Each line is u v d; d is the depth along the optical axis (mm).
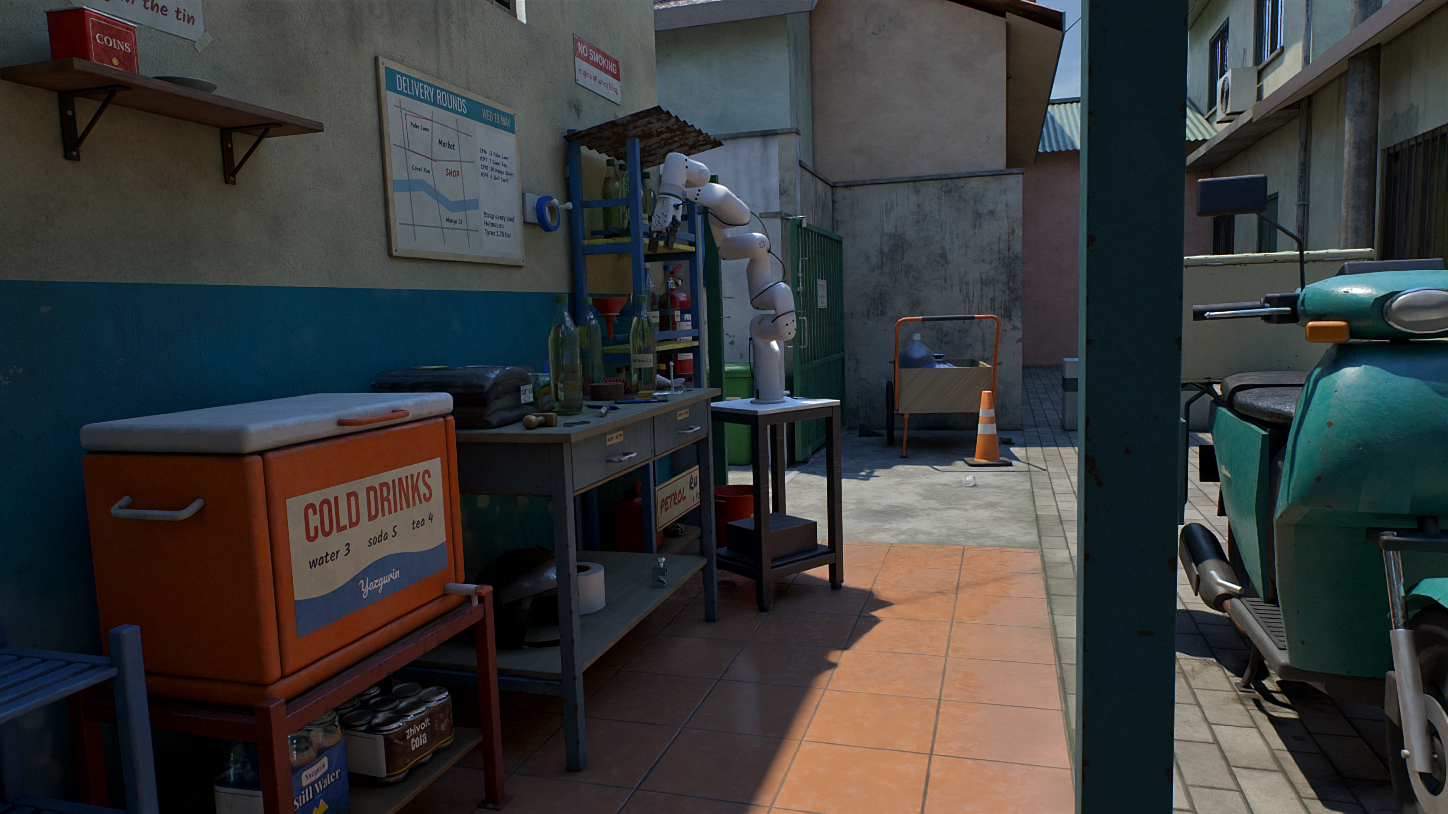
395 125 2260
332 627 1483
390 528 1623
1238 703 2271
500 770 1912
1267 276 2558
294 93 1955
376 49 2211
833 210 7443
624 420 2201
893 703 2337
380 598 1597
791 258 5665
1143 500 618
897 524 4250
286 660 1390
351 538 1526
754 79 6812
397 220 2268
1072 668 2521
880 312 7424
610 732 2227
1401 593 1561
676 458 4170
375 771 1688
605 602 2543
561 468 1968
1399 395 1613
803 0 6331
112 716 1410
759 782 1968
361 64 2159
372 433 1582
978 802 1860
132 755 1257
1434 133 6526
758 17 6440
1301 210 9168
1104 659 636
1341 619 1772
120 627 1254
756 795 1915
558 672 2053
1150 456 613
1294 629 1810
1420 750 1477
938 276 7259
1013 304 7118
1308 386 1754
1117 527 624
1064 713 2248
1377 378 1638
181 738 1685
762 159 6197
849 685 2457
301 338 1974
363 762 1696
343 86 2100
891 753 2076
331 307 2062
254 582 1340
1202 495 4650
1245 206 1782
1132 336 608
